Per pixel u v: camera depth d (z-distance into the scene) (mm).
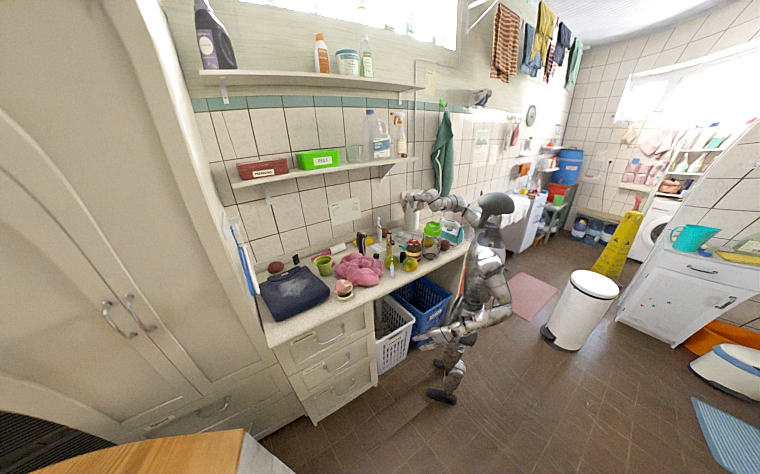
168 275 564
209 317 676
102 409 563
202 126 788
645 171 2332
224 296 683
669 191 2096
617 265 1789
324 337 907
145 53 375
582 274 1389
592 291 1236
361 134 1201
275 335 764
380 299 1701
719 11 1778
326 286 935
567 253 2738
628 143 2388
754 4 1700
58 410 499
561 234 3268
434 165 1568
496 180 2258
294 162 1057
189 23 639
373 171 1340
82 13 326
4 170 337
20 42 310
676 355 1308
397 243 1381
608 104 2467
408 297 1930
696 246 1166
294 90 928
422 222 1796
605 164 2711
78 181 389
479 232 936
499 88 1736
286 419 1096
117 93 378
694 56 1883
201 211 555
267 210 1069
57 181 368
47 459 767
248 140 905
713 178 1186
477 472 922
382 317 1761
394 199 1526
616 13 1695
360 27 964
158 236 518
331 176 1197
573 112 2832
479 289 860
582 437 981
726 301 1123
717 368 1111
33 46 315
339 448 1067
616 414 1049
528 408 1166
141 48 369
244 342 787
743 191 1130
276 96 898
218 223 630
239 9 697
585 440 967
